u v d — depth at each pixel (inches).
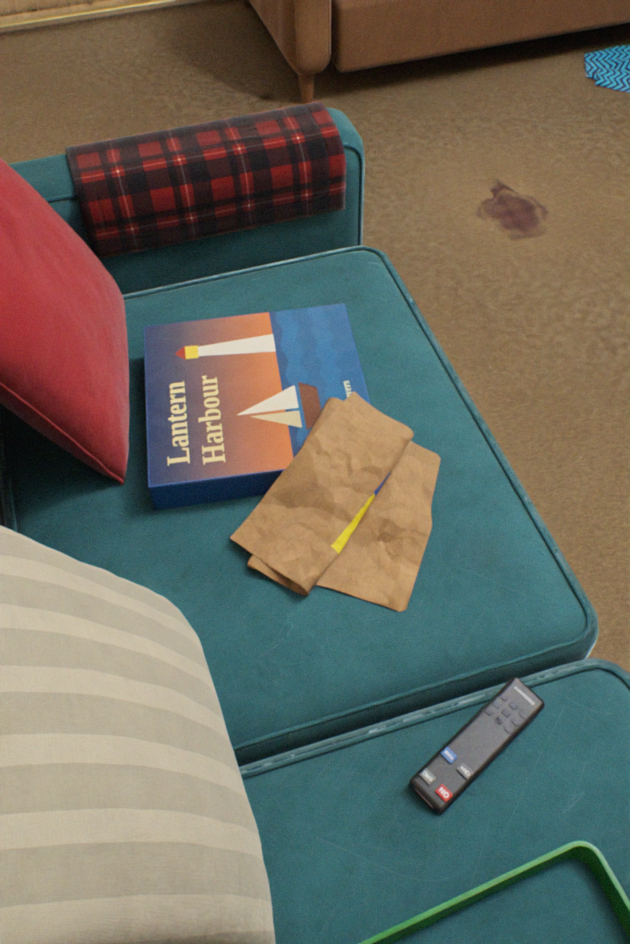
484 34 97.43
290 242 55.82
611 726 35.56
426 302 77.60
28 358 37.13
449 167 91.09
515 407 69.36
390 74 103.85
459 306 77.17
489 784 33.72
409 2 91.87
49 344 38.07
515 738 34.94
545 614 39.03
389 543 40.63
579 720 35.68
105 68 106.19
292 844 32.65
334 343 46.71
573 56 105.76
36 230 40.42
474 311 76.71
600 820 32.85
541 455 66.17
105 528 41.88
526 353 73.23
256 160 50.97
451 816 32.88
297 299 52.07
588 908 30.72
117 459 42.49
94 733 24.58
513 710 35.01
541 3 96.63
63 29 113.07
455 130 95.65
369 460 41.01
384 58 95.96
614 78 100.74
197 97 101.32
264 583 39.48
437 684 37.46
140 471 43.81
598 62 102.76
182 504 42.25
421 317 52.52
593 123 96.00
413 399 46.82
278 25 94.21
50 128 97.61
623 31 109.62
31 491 43.89
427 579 39.90
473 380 71.35
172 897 24.52
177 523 41.83
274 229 54.69
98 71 105.75
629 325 75.17
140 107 100.13
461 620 38.70
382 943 29.83
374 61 95.87
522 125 96.03
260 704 36.45
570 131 95.06
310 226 55.41
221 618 38.57
